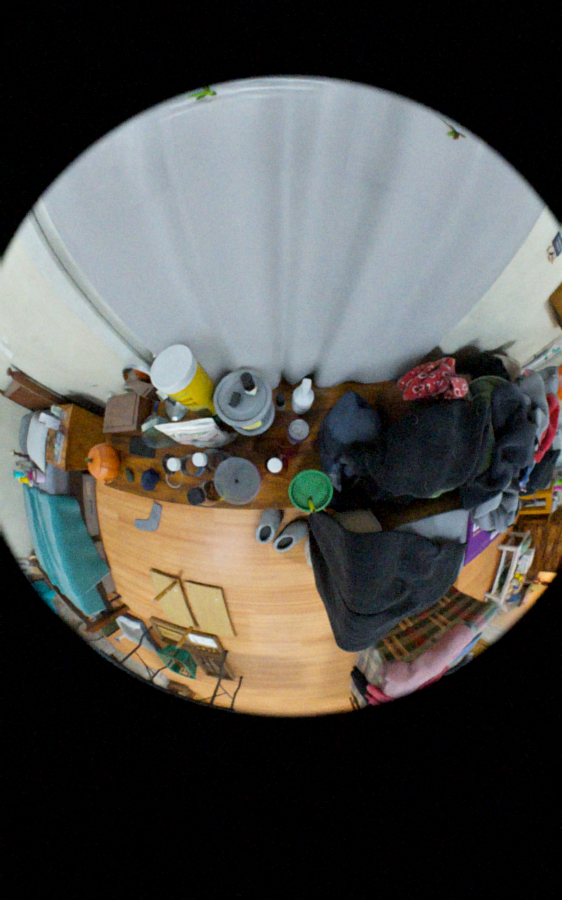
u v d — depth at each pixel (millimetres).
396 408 506
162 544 766
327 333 411
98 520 709
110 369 512
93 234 64
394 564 238
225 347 380
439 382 348
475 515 242
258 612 610
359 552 248
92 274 111
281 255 215
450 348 587
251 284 230
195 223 120
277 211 144
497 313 327
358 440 442
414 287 245
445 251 154
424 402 394
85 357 393
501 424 250
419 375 393
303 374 589
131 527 770
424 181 57
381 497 388
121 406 510
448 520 283
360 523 353
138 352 471
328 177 90
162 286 222
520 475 250
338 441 461
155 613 422
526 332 346
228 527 878
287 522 910
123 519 781
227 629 478
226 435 489
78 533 409
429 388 362
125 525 764
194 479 519
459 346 567
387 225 132
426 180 55
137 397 532
